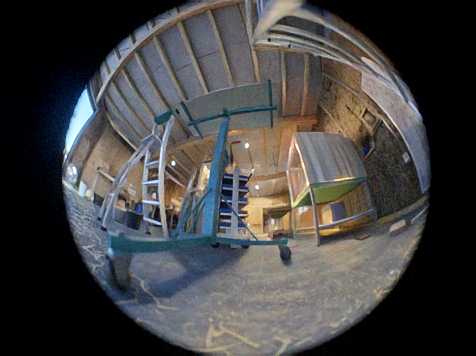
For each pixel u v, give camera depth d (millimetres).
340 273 209
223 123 1016
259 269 494
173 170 4519
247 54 1335
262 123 1339
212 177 733
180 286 203
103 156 1377
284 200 8118
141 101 1545
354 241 528
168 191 4889
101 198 865
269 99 1005
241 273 435
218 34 772
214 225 605
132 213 886
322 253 576
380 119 555
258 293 233
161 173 996
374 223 722
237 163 4623
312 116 2730
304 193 1367
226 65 1481
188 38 695
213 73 1663
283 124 2800
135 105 1595
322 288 170
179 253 631
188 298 150
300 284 249
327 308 67
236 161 4497
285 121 2742
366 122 860
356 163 1103
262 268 509
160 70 1150
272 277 366
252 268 517
